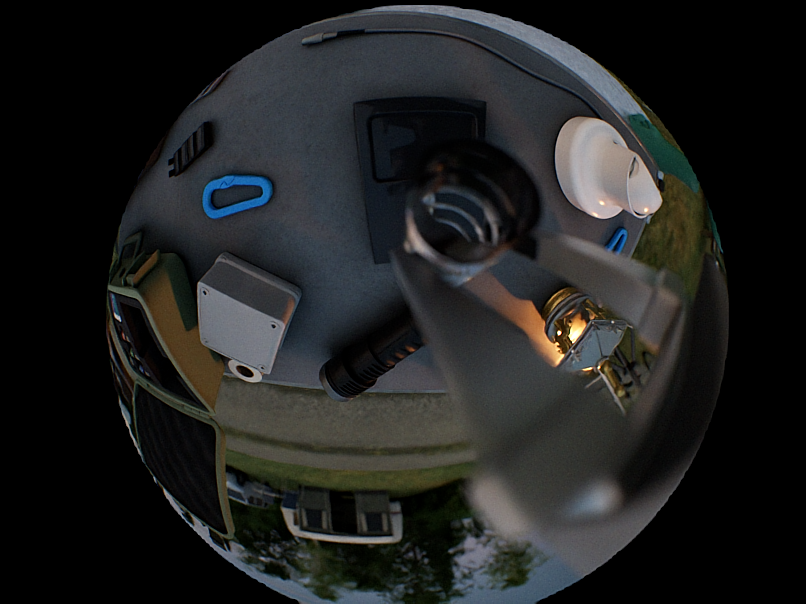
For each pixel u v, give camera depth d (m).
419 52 0.077
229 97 0.056
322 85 0.088
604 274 0.055
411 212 0.072
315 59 0.065
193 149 0.070
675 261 1.023
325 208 0.158
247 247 0.163
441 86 0.102
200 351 0.187
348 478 4.010
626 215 0.180
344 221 0.168
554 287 0.246
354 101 0.104
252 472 4.671
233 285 0.148
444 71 0.092
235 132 0.090
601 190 0.127
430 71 0.092
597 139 0.100
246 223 0.149
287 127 0.106
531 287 0.241
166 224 0.110
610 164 0.099
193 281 0.167
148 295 0.086
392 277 0.211
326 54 0.064
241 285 0.154
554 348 0.338
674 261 1.031
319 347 0.261
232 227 0.146
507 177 0.066
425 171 0.064
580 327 0.254
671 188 0.556
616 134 0.091
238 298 0.146
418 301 0.053
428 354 0.295
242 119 0.084
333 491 6.758
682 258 1.016
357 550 12.303
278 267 0.184
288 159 0.124
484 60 0.081
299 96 0.089
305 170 0.134
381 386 0.334
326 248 0.181
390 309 0.236
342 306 0.225
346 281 0.206
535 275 0.230
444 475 4.770
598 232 0.197
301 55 0.055
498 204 0.078
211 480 0.152
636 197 0.093
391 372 0.312
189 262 0.151
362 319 0.240
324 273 0.197
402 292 0.224
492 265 0.216
